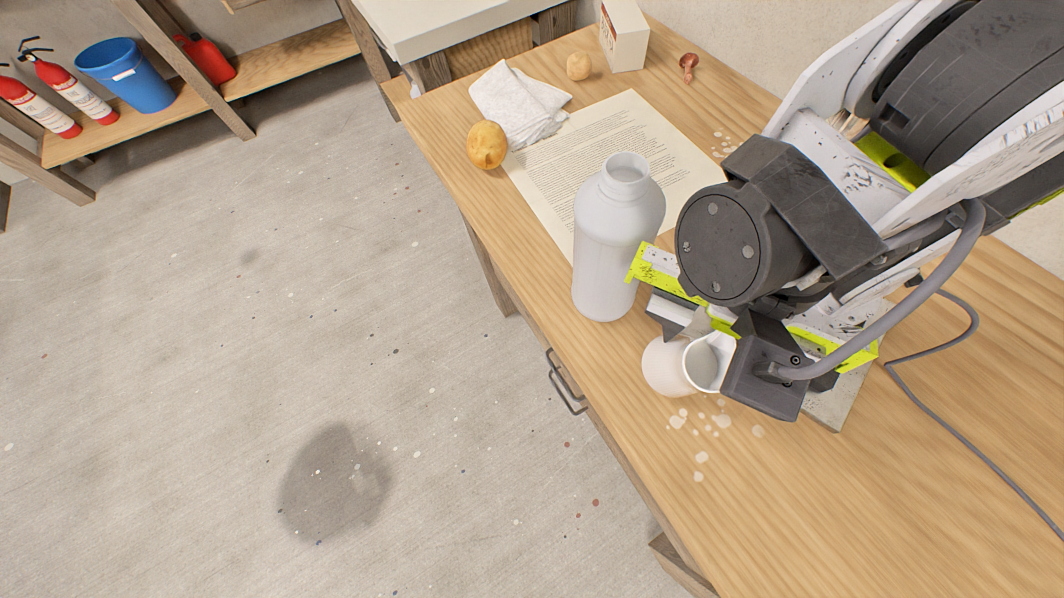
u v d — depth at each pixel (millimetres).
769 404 182
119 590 1098
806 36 571
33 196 1929
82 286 1635
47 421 1355
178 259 1675
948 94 127
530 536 1101
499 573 1064
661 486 380
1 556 1159
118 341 1494
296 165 1922
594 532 1096
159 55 1917
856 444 388
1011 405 396
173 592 1088
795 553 348
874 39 139
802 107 158
